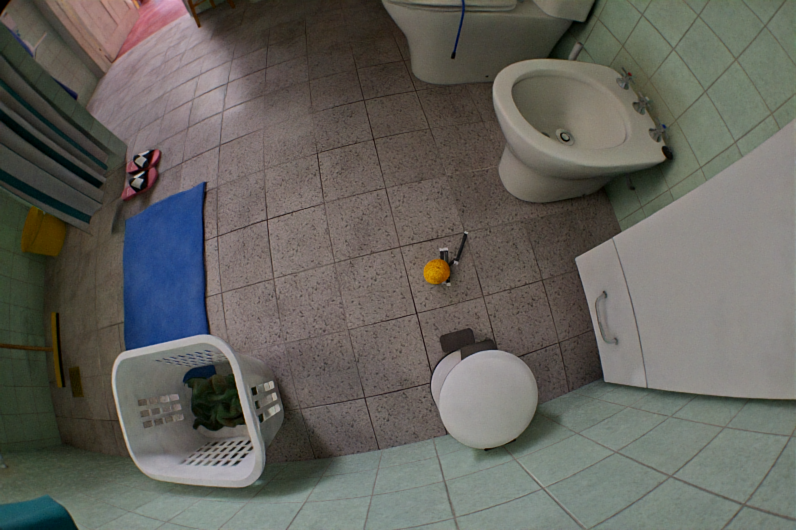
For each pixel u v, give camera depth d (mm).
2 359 431
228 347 582
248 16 1225
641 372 586
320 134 1017
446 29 741
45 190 529
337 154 999
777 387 192
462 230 948
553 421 670
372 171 986
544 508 335
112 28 1091
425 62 953
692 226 380
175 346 575
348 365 867
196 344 583
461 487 486
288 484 619
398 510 445
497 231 949
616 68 686
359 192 971
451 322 894
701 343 388
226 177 986
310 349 874
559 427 619
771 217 202
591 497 311
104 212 969
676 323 459
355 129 1021
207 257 926
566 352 876
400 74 1080
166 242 928
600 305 739
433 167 991
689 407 394
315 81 1075
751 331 264
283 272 918
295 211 959
